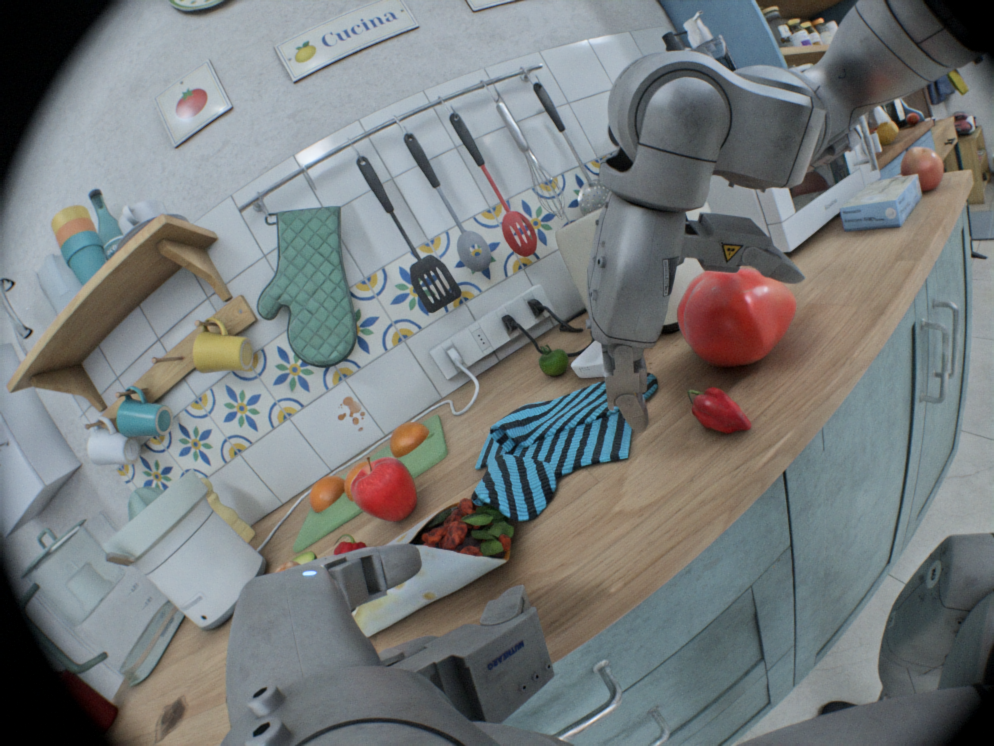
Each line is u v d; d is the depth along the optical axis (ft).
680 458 0.849
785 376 0.877
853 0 2.240
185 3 1.216
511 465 1.121
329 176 1.931
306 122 1.824
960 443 2.240
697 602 0.838
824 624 1.435
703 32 1.617
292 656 0.188
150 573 0.956
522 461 1.144
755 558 0.893
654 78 0.367
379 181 1.871
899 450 1.272
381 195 1.889
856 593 1.543
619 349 0.640
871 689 1.395
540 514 0.936
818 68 0.507
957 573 0.503
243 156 1.736
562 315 2.619
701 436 0.875
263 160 1.789
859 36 0.354
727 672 1.098
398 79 1.943
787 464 0.735
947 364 1.043
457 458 1.502
